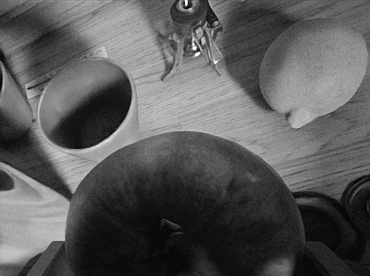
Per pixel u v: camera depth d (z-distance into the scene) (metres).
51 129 0.352
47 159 0.433
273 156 0.313
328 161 0.292
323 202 0.285
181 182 0.075
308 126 0.307
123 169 0.086
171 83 0.382
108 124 0.396
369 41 0.303
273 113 0.323
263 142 0.320
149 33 0.415
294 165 0.303
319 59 0.257
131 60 0.416
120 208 0.082
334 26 0.261
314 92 0.262
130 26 0.431
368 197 0.269
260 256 0.069
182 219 0.074
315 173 0.294
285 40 0.279
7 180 0.220
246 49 0.353
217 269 0.072
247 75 0.345
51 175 0.423
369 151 0.281
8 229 0.195
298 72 0.265
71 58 0.462
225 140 0.087
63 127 0.380
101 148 0.305
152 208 0.078
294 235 0.072
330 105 0.267
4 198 0.201
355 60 0.253
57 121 0.369
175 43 0.394
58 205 0.296
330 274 0.074
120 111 0.394
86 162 0.405
